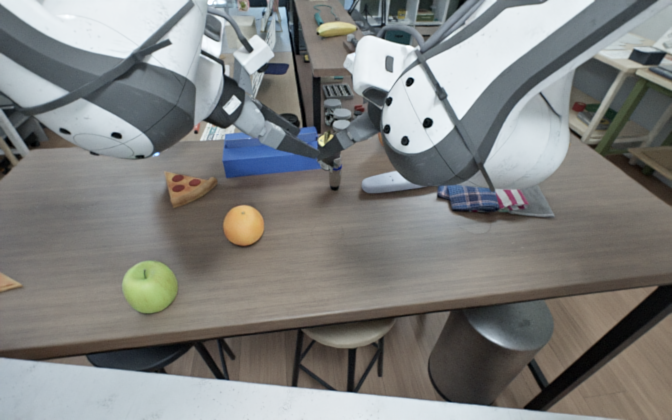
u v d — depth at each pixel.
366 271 0.608
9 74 0.172
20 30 0.158
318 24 1.178
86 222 0.689
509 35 0.197
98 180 0.795
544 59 0.185
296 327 0.592
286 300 0.560
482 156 0.225
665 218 0.730
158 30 0.209
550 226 0.704
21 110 0.196
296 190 0.780
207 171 0.830
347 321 0.603
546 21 0.184
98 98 0.189
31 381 0.427
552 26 0.182
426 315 1.557
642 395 1.313
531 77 0.191
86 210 0.716
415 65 0.243
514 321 0.980
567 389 1.052
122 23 0.198
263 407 0.409
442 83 0.219
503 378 1.060
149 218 0.701
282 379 1.333
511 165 0.255
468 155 0.220
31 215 0.701
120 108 0.197
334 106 1.274
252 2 2.842
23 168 0.825
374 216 0.718
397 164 0.260
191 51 0.239
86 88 0.182
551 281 0.599
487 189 0.746
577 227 0.704
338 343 0.794
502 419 0.404
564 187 0.807
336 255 0.635
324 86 1.622
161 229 0.678
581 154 0.920
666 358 1.425
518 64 0.193
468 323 1.003
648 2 0.162
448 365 1.176
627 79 2.574
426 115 0.224
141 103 0.201
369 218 0.713
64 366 0.441
